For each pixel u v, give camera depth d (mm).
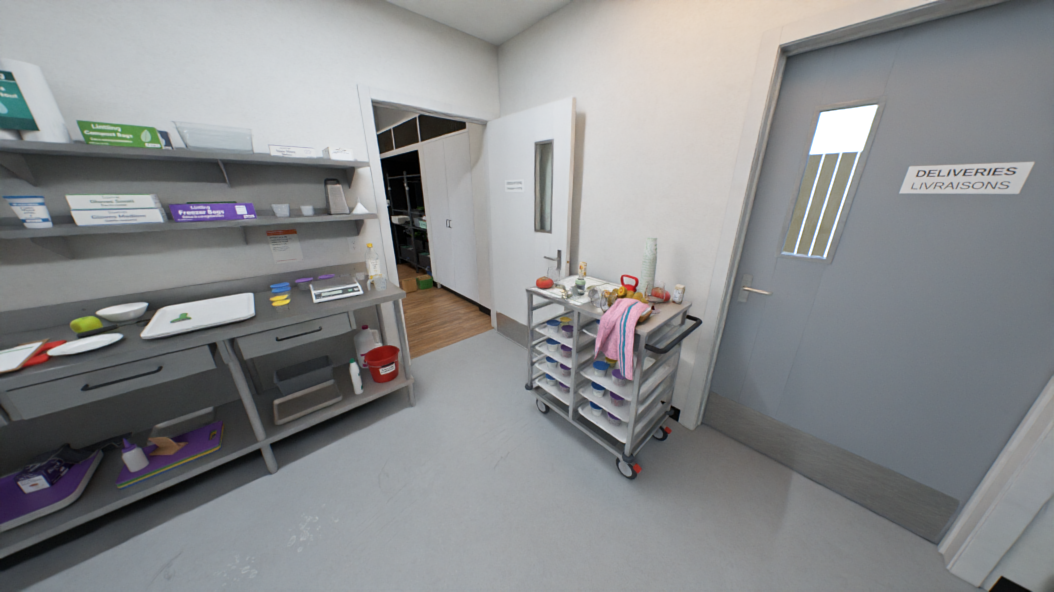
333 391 1882
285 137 1732
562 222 2174
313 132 1812
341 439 1833
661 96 1631
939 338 1164
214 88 1509
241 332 1343
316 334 1559
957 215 1075
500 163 2561
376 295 1752
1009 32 934
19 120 1088
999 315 1055
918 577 1183
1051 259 962
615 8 1713
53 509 1178
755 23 1289
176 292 1570
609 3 1732
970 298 1092
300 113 1752
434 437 1850
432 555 1250
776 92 1337
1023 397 1054
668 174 1691
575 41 1946
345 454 1729
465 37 2294
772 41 1253
